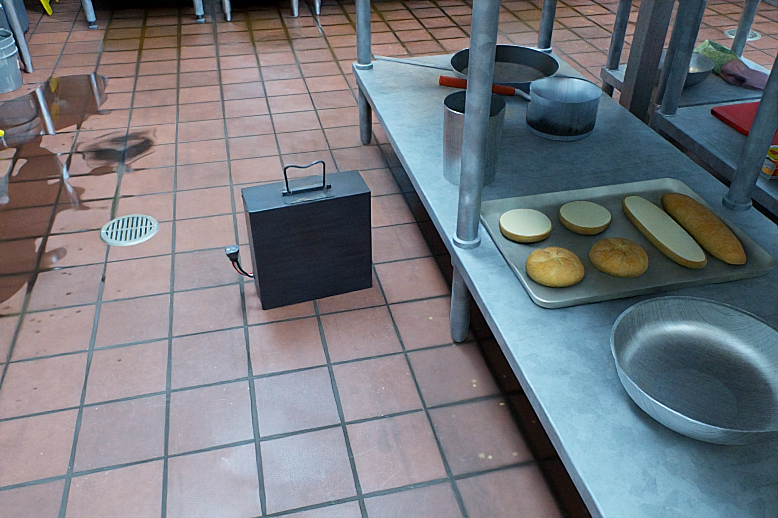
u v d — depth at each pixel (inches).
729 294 45.92
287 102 97.02
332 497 44.54
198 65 108.92
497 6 40.43
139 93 99.58
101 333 57.50
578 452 35.38
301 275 58.91
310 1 138.31
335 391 52.05
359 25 77.30
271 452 47.46
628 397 38.45
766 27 122.84
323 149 85.10
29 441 48.40
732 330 40.22
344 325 58.21
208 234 69.62
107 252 67.07
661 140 64.72
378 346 56.08
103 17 129.15
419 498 44.46
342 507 43.94
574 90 67.80
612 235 51.56
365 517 43.36
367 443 48.06
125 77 104.60
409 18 129.01
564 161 61.40
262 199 55.34
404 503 44.16
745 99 81.82
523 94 64.73
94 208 73.74
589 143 64.30
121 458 47.15
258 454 47.33
